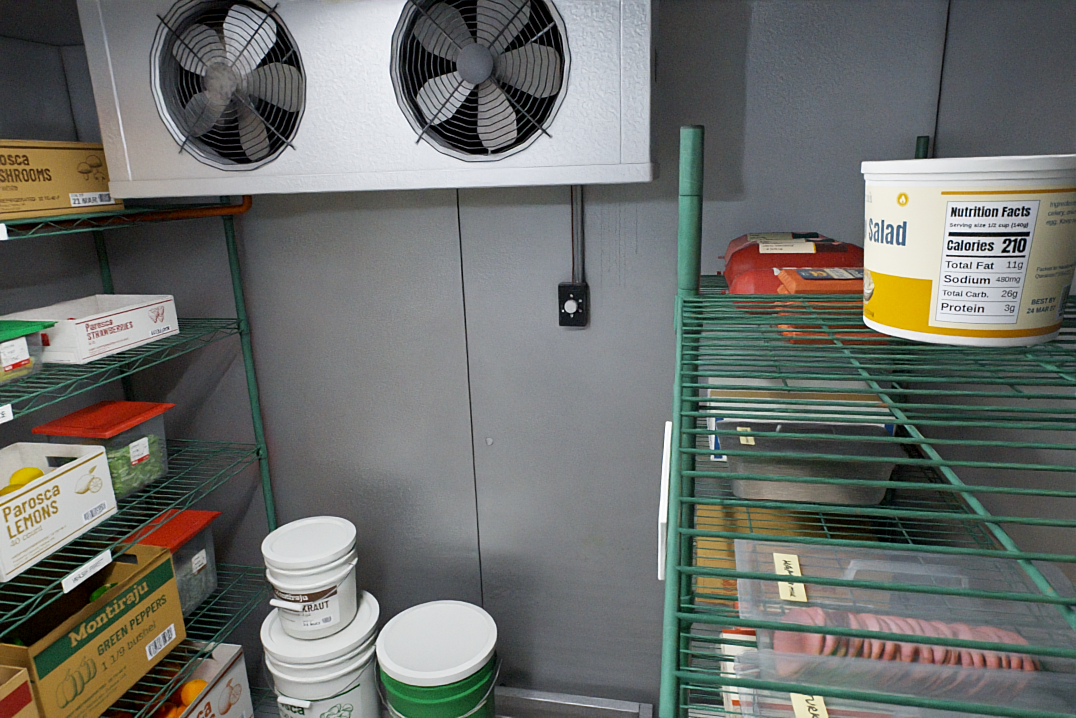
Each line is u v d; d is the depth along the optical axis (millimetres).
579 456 1931
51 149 1449
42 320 1525
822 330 601
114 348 1614
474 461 2002
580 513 1976
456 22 1190
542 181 1185
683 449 361
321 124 1243
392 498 2089
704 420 1744
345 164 1254
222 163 1295
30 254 1853
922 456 1491
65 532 1530
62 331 1520
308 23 1201
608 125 1145
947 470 335
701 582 1566
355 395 2023
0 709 1360
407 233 1862
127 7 1259
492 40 1174
